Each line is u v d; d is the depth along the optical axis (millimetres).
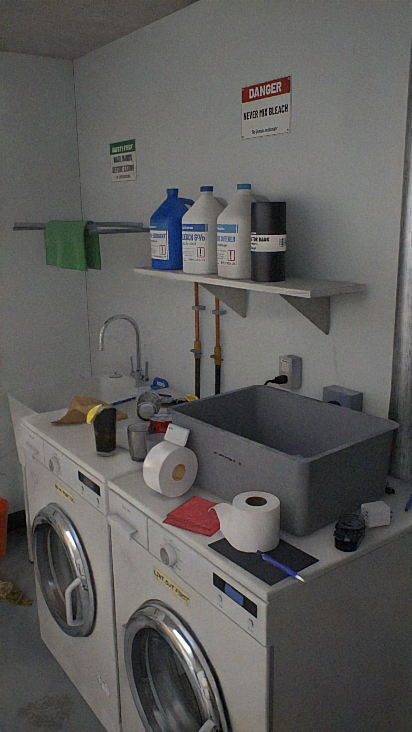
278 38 2010
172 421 1744
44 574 2283
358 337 1926
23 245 3205
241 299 2325
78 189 3321
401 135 1697
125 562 1762
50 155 3201
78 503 1985
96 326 3421
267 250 1874
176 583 1536
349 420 1710
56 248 2646
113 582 1877
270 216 1851
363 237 1853
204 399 1827
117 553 1797
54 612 2213
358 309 1910
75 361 3494
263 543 1373
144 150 2758
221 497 1643
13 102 3048
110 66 2887
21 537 3377
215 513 1549
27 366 3336
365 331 1900
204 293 2552
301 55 1942
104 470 1837
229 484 1602
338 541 1383
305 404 1827
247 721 1367
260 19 2062
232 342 2449
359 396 1934
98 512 1865
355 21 1762
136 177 2840
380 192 1780
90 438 2097
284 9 1971
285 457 1397
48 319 3356
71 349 3466
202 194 2165
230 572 1329
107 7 2364
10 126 3061
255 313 2309
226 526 1436
